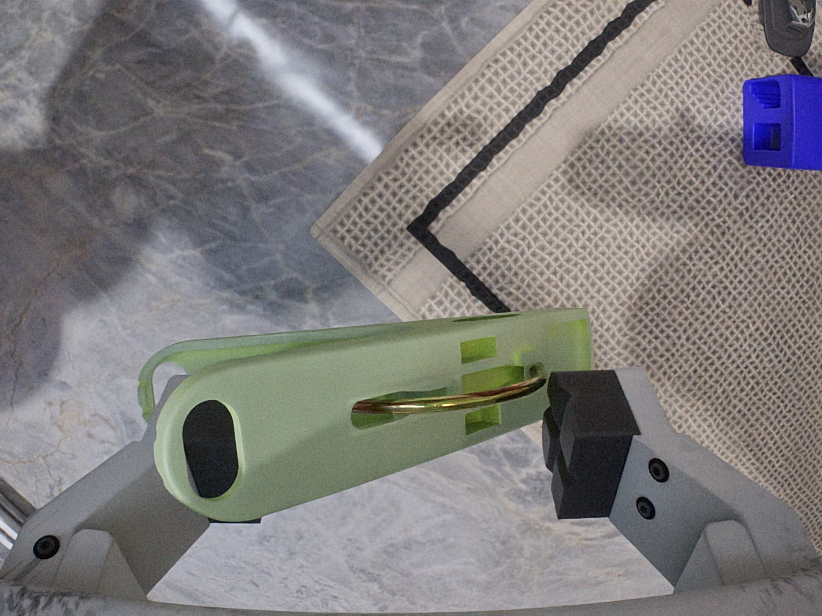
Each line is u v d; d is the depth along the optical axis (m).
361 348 0.082
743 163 0.329
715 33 0.310
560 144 0.325
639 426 0.083
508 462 0.373
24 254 0.333
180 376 0.095
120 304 0.342
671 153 0.327
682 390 0.363
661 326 0.352
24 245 0.331
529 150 0.325
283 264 0.339
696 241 0.340
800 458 0.380
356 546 0.386
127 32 0.304
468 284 0.343
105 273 0.337
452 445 0.094
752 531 0.065
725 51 0.313
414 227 0.334
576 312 0.116
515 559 0.392
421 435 0.089
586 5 0.306
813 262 0.345
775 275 0.346
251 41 0.309
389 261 0.338
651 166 0.329
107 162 0.322
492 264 0.340
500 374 0.106
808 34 0.297
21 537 0.065
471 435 0.097
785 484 0.384
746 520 0.066
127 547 0.076
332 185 0.330
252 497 0.071
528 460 0.374
